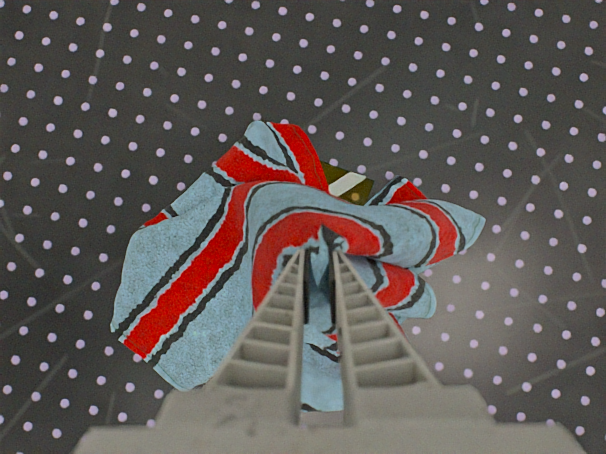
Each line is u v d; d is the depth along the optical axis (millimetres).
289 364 105
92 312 362
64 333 361
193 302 344
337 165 372
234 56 380
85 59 379
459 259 366
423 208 271
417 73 378
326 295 182
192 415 83
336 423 355
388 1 384
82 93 377
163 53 380
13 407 356
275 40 381
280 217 223
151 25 382
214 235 338
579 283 364
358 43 381
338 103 376
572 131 374
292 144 365
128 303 343
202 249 339
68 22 382
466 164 372
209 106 376
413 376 106
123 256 366
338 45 380
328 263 180
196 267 341
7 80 378
